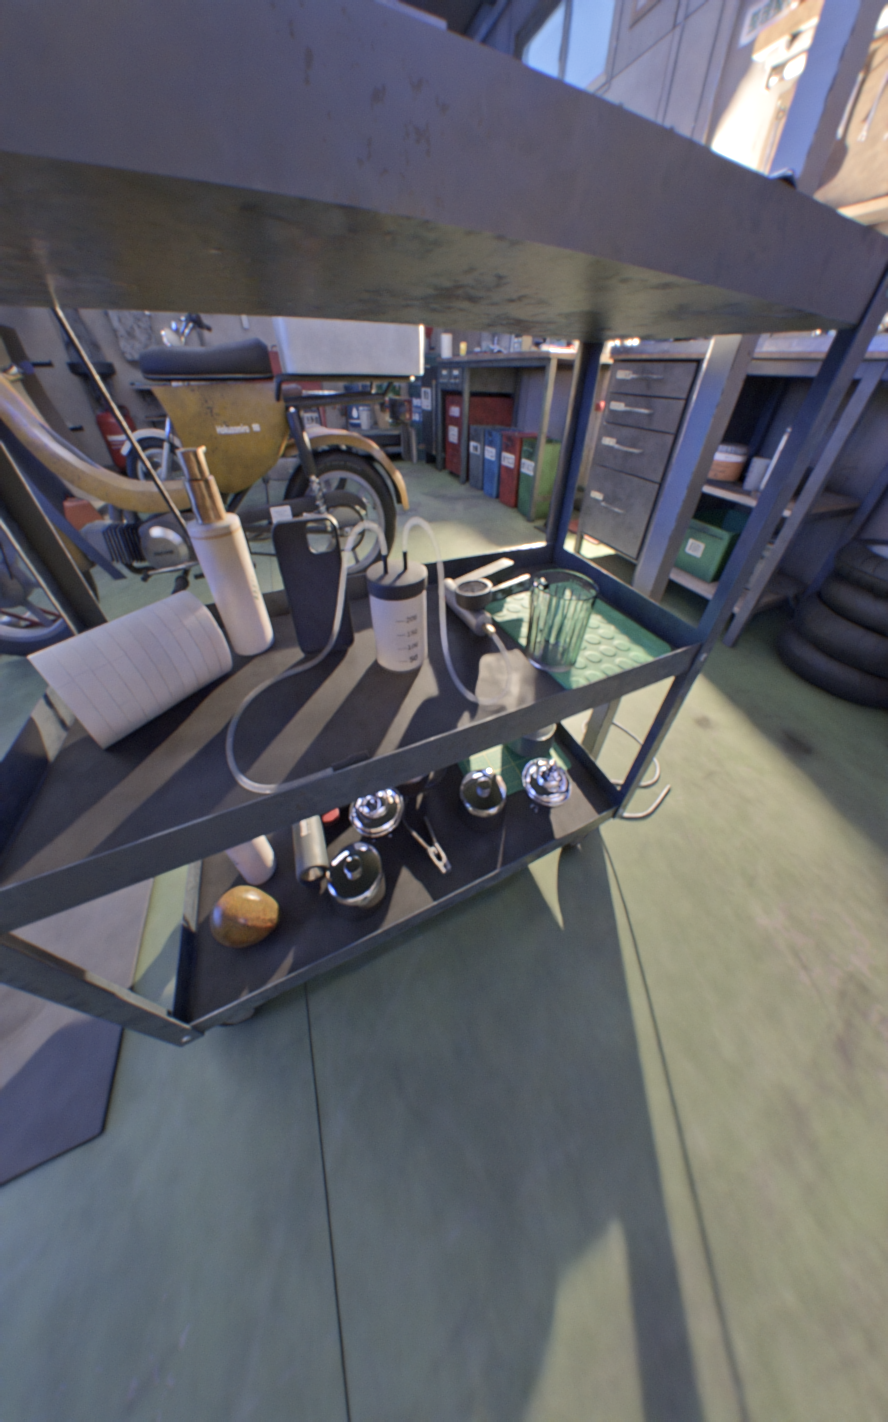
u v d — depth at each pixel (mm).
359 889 509
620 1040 541
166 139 99
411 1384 341
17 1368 337
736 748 989
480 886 563
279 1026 544
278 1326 361
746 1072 513
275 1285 379
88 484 1008
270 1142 457
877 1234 406
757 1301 375
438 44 110
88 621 430
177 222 135
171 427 2140
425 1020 556
